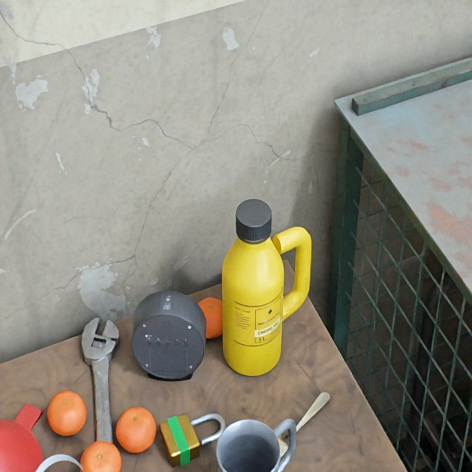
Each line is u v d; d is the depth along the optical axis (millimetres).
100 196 1403
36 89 1275
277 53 1407
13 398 1396
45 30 1238
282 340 1466
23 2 1208
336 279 1615
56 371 1427
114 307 1519
